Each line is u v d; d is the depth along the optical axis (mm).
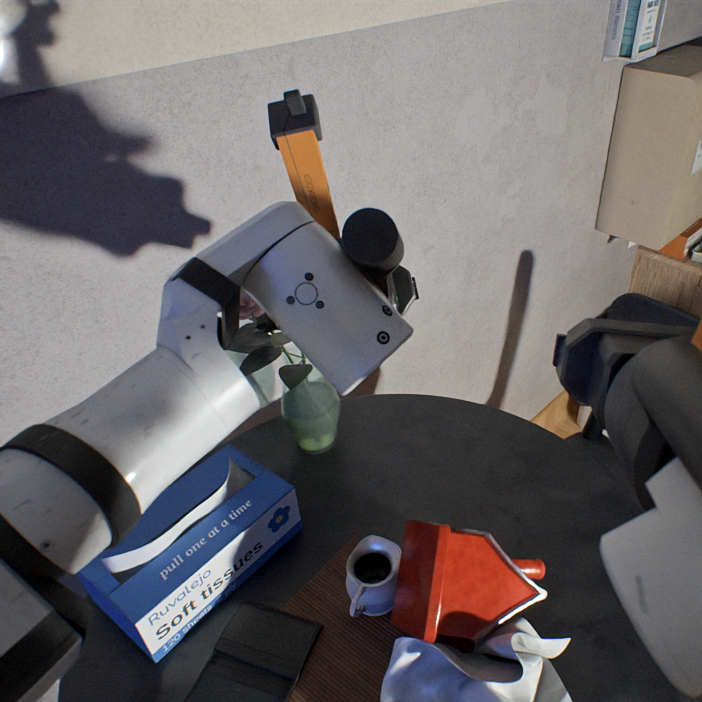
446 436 913
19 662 253
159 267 747
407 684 608
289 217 381
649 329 396
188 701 611
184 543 673
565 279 1623
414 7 866
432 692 608
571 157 1383
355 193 937
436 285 1196
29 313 657
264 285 379
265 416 990
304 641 653
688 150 1404
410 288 581
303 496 824
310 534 776
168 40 642
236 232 366
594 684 629
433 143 1022
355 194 938
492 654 627
